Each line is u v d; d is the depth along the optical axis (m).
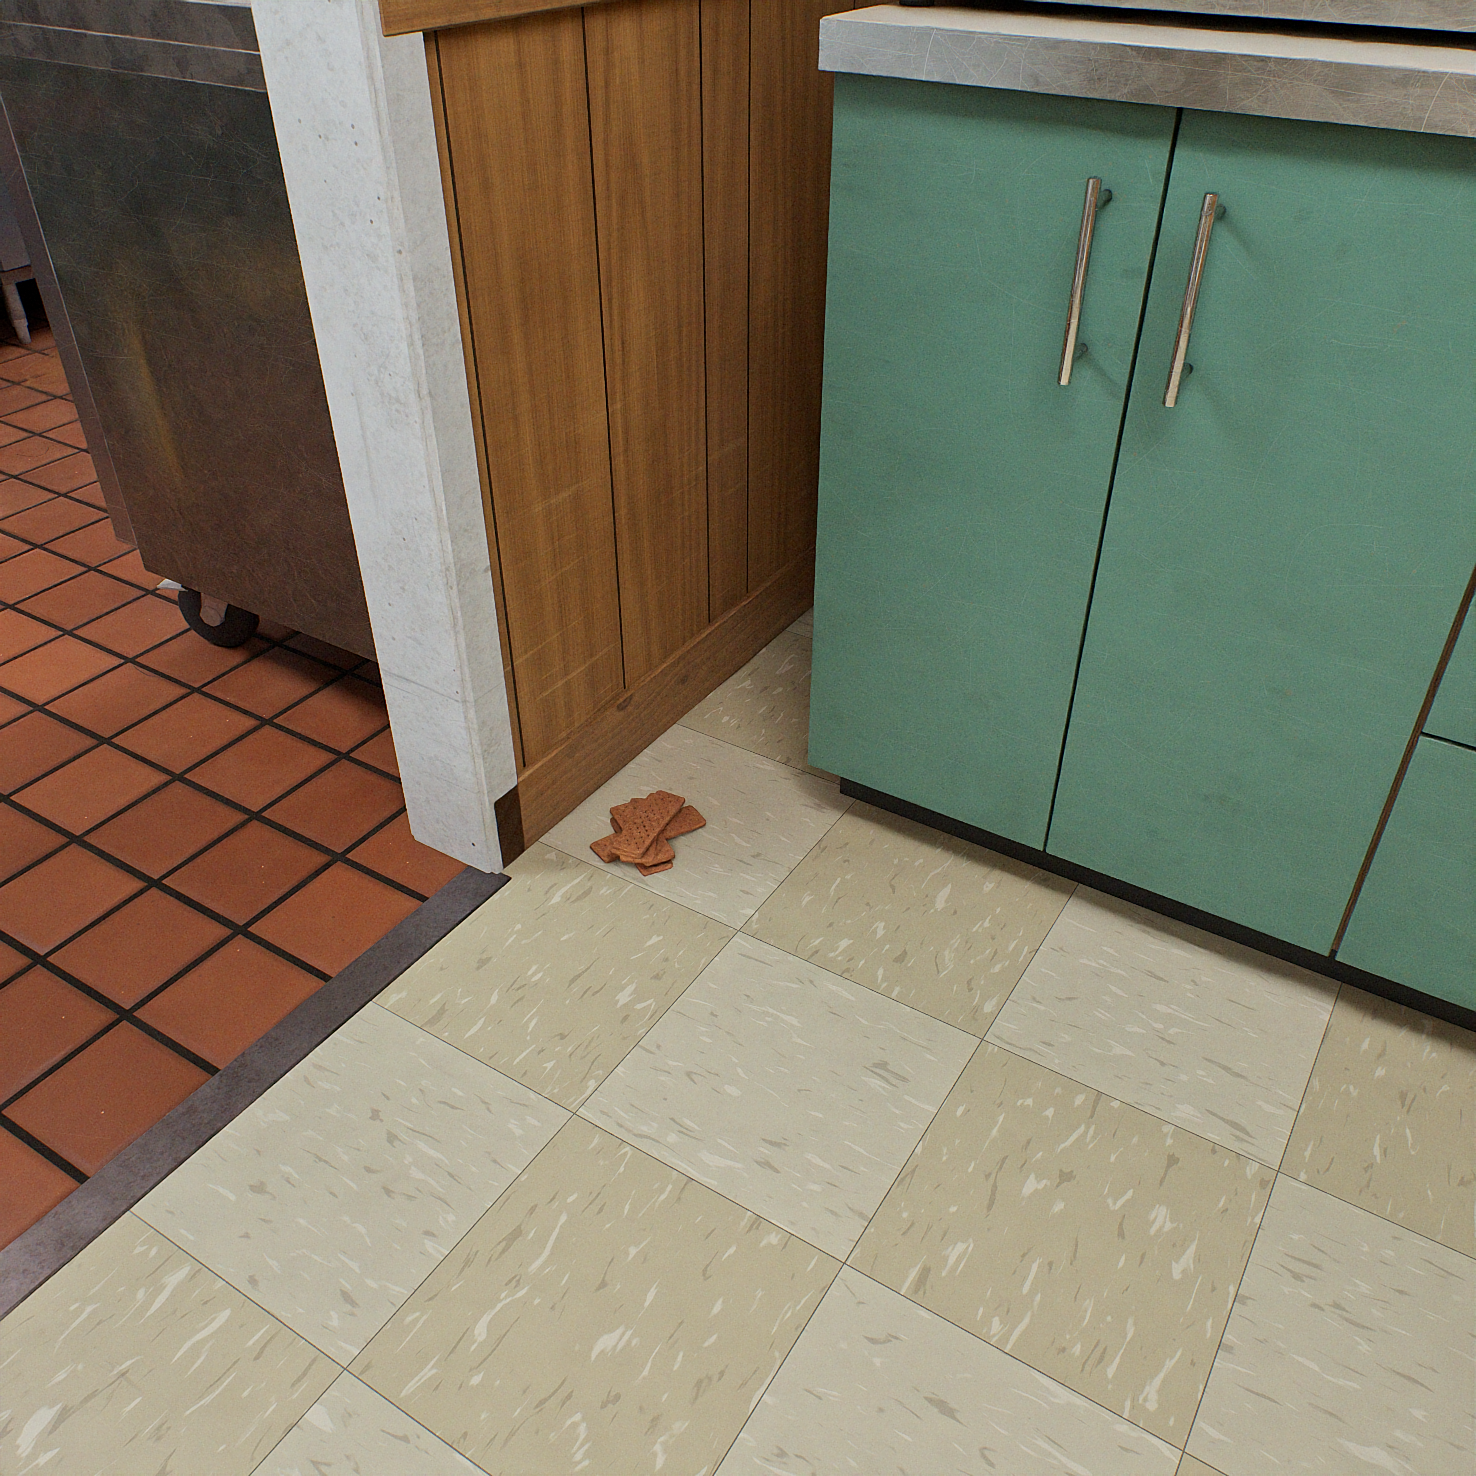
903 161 1.136
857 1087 1.303
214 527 1.706
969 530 1.287
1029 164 1.080
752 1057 1.334
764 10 1.489
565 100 1.258
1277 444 1.085
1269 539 1.129
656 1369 1.065
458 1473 0.998
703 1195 1.200
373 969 1.428
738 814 1.658
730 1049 1.342
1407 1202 1.198
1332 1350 1.081
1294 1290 1.125
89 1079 1.307
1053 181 1.076
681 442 1.627
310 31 1.060
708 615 1.828
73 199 1.520
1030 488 1.228
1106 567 1.226
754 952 1.457
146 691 1.884
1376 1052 1.343
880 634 1.413
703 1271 1.137
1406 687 1.129
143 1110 1.276
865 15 1.100
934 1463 1.006
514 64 1.186
